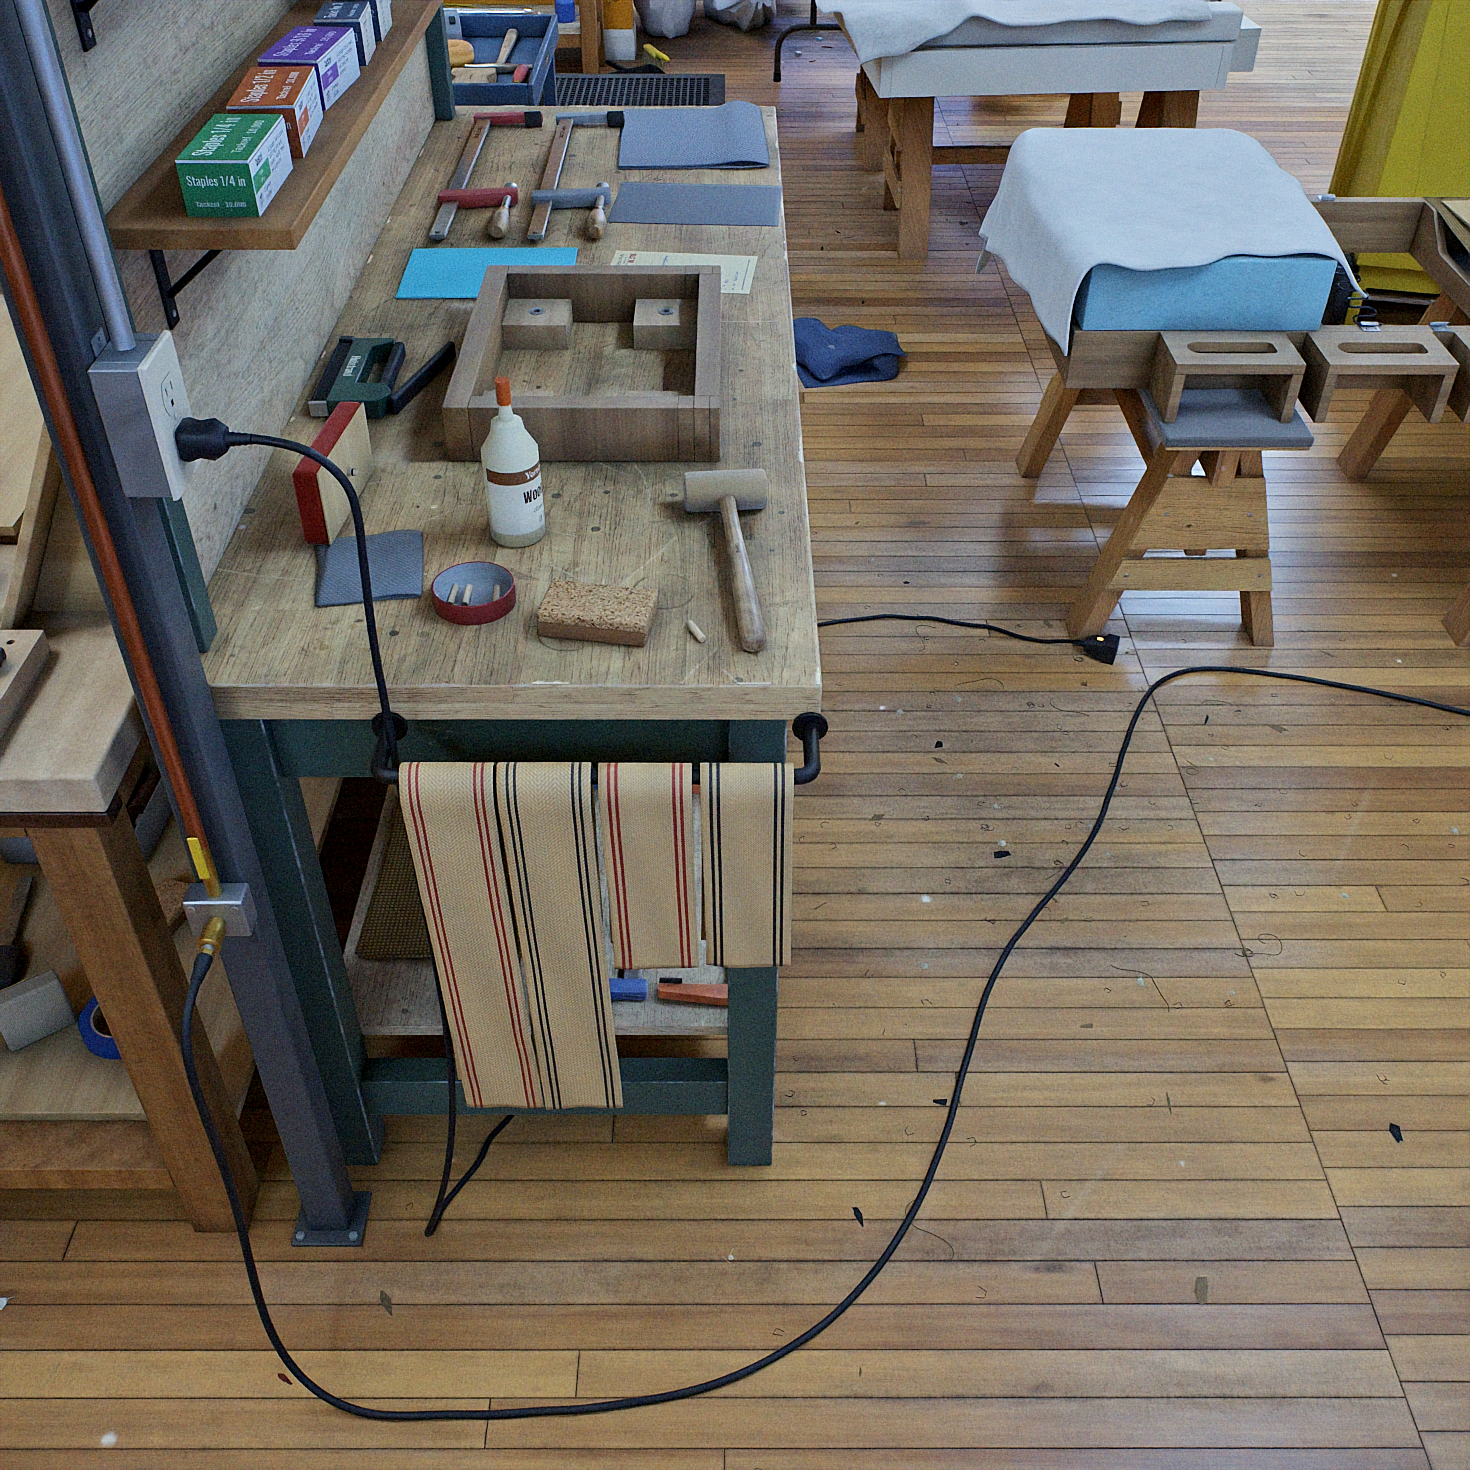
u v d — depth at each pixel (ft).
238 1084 6.156
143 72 4.440
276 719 4.907
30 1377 5.721
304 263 6.132
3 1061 6.244
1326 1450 5.517
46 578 4.966
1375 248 10.277
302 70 4.709
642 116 8.869
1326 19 21.440
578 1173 6.434
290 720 4.910
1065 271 8.364
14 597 4.767
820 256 14.473
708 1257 6.123
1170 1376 5.736
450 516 5.349
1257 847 8.028
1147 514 8.790
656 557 5.141
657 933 4.864
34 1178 5.943
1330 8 21.928
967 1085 6.801
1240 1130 6.615
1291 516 10.707
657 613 4.877
